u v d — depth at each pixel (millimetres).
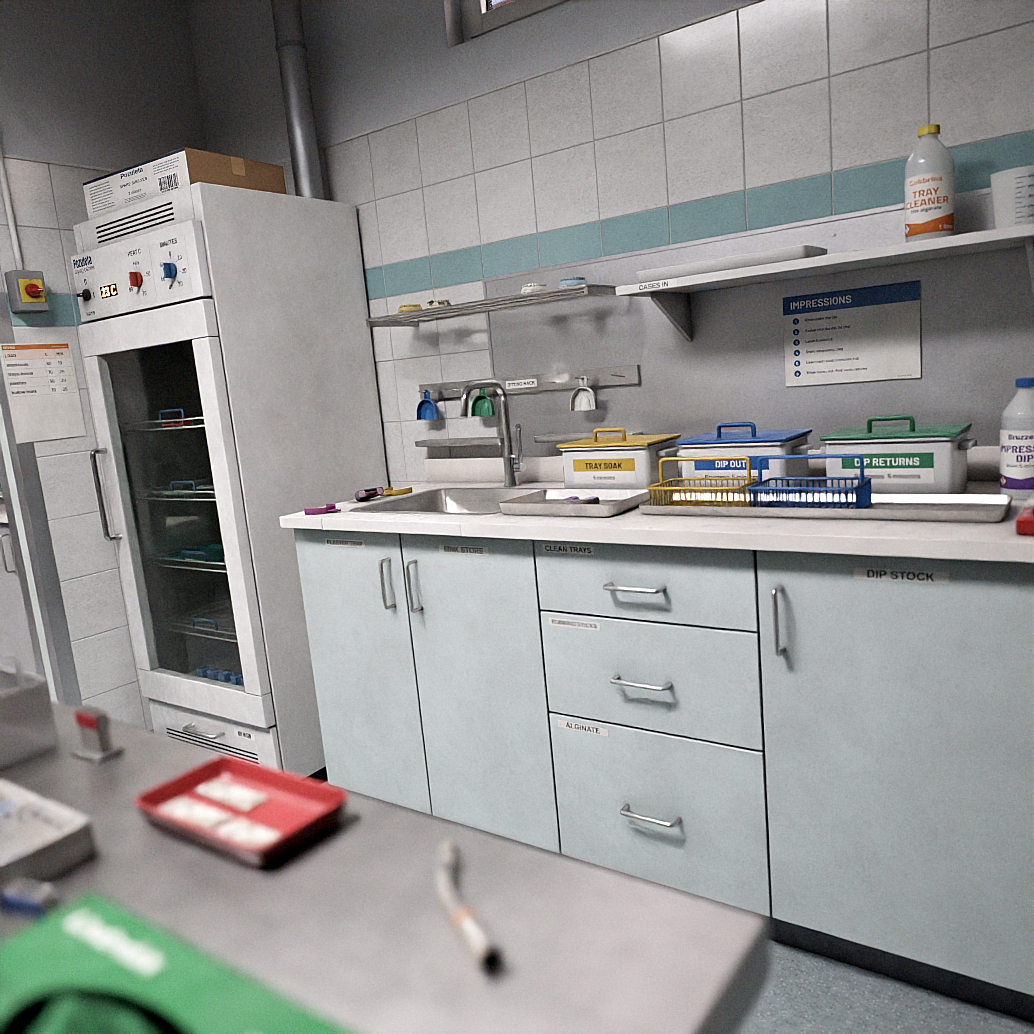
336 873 578
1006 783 1408
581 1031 420
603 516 1830
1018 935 1442
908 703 1475
